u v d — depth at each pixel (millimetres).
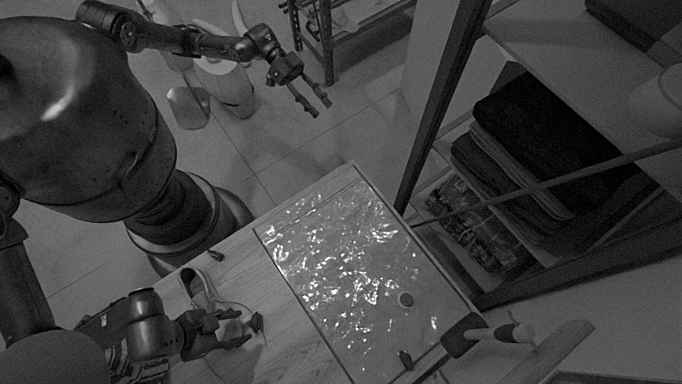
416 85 2079
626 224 986
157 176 1049
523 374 510
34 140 712
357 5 2137
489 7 629
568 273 773
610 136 578
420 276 1083
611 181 710
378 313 1040
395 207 1463
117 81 823
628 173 719
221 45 1100
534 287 918
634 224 924
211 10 2611
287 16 2595
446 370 933
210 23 2561
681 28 611
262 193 2055
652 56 632
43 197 844
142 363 667
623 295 566
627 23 637
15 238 762
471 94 1543
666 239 537
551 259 924
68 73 752
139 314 688
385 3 2146
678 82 540
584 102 600
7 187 739
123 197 968
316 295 1058
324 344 1007
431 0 1638
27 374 382
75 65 761
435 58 1762
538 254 929
